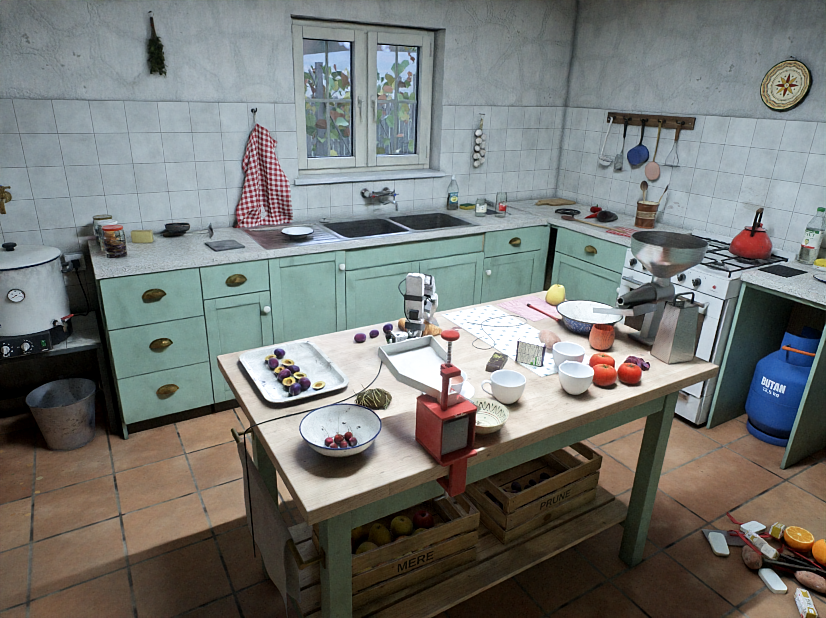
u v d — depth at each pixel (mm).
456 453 1332
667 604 1987
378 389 1550
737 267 2918
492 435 1426
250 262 2797
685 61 3379
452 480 1328
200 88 2937
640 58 3632
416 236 3234
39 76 2592
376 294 3246
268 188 3201
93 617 1874
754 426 3071
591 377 1596
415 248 3294
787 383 2770
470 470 1493
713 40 3220
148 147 2897
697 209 3448
